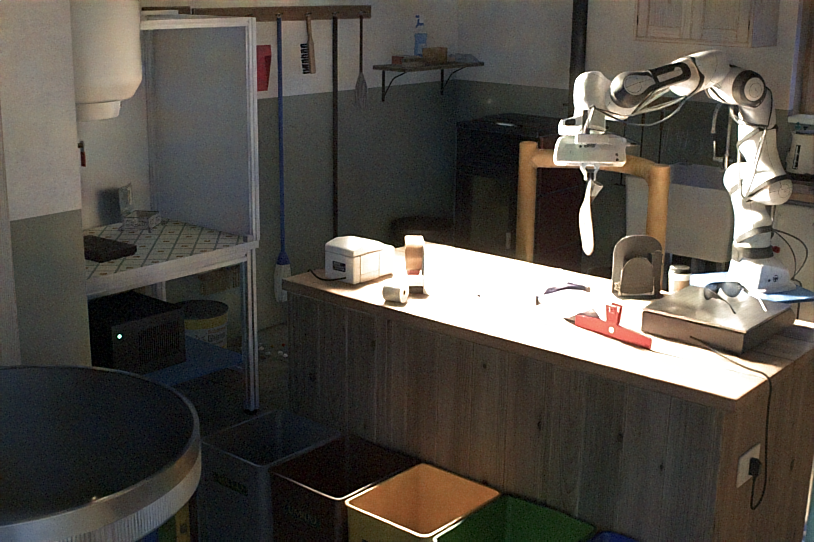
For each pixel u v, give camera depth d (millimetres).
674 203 5072
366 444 3266
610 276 5672
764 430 2731
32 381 2632
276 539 3114
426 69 5893
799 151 4927
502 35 6225
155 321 4297
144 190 4700
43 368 2626
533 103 6177
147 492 2039
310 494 2972
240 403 4650
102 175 4522
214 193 4488
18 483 2691
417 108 6269
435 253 3747
